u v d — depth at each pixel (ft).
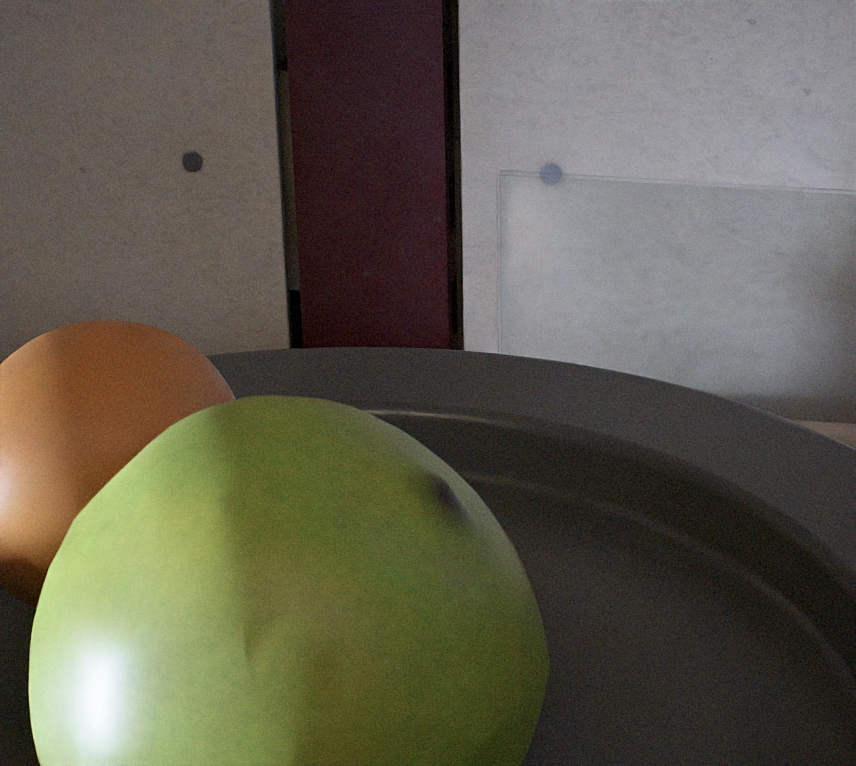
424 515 0.756
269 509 0.739
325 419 0.789
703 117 2.570
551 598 1.097
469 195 2.680
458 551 0.761
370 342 2.803
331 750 0.721
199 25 2.652
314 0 2.604
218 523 0.739
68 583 0.778
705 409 1.220
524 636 0.776
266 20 2.631
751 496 1.111
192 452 0.772
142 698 0.734
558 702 0.999
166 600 0.732
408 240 2.724
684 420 1.206
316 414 0.792
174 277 2.822
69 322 2.888
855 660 1.005
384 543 0.740
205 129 2.715
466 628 0.744
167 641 0.728
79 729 0.759
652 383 1.259
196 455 0.769
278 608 0.720
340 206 2.723
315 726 0.719
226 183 2.744
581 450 1.195
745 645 1.045
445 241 2.714
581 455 1.196
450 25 2.646
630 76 2.565
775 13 2.494
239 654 0.720
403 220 2.713
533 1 2.549
